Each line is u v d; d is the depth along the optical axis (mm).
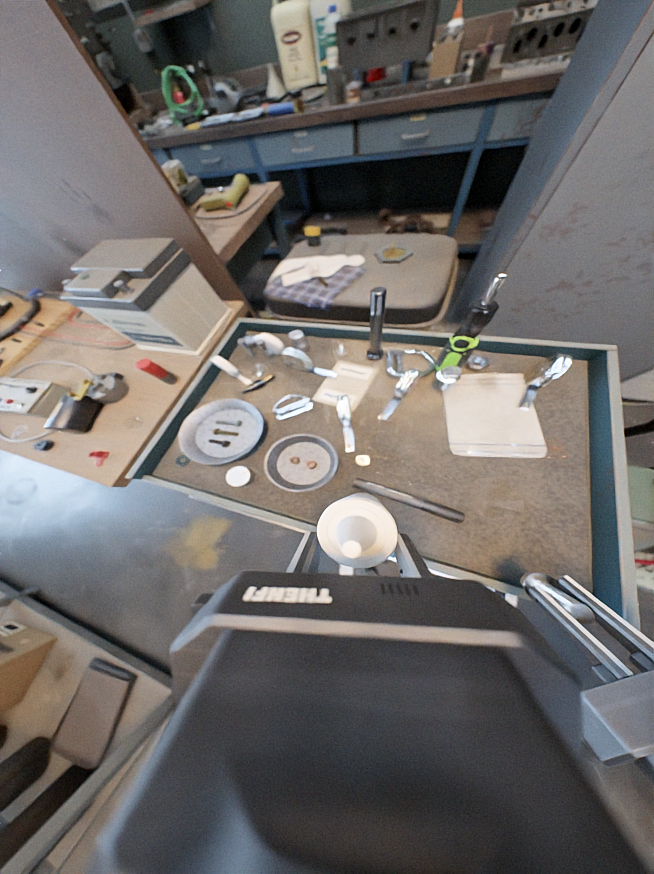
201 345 540
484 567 268
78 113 311
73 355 616
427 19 937
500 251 553
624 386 1050
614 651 815
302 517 325
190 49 1415
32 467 1563
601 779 709
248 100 1390
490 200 1758
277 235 964
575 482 290
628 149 338
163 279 418
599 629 843
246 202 802
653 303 533
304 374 428
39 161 383
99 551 1249
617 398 298
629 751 115
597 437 300
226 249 711
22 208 483
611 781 705
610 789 699
